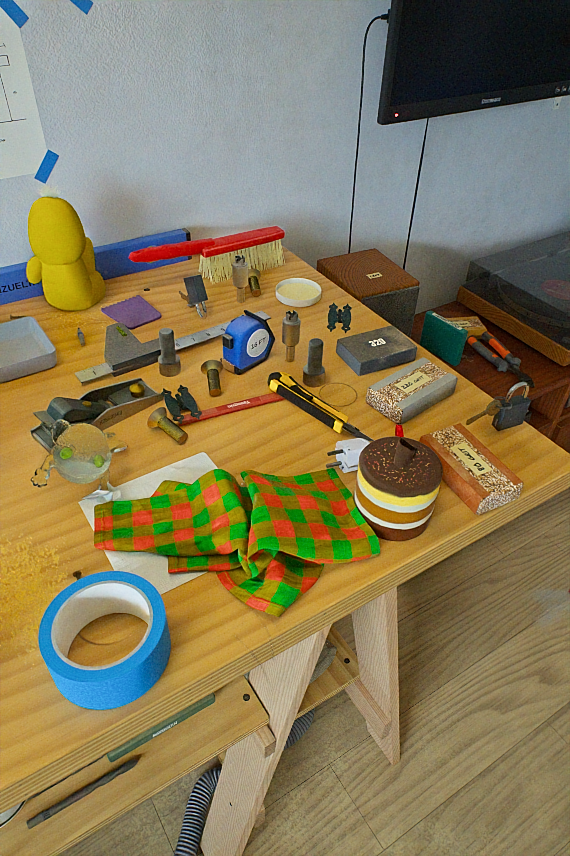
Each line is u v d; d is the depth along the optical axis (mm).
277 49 1037
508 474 696
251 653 561
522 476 734
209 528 636
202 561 617
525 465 748
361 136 1228
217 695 853
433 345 1409
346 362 891
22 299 997
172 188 1076
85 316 967
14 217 963
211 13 949
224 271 1087
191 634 565
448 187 1441
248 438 768
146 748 798
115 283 1049
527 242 1734
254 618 580
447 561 1696
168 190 1074
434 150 1353
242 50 1006
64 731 498
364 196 1320
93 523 657
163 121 1003
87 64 898
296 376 868
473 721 1370
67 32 862
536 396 1336
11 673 532
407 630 1533
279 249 1109
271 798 1241
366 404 826
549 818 1231
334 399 832
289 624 576
